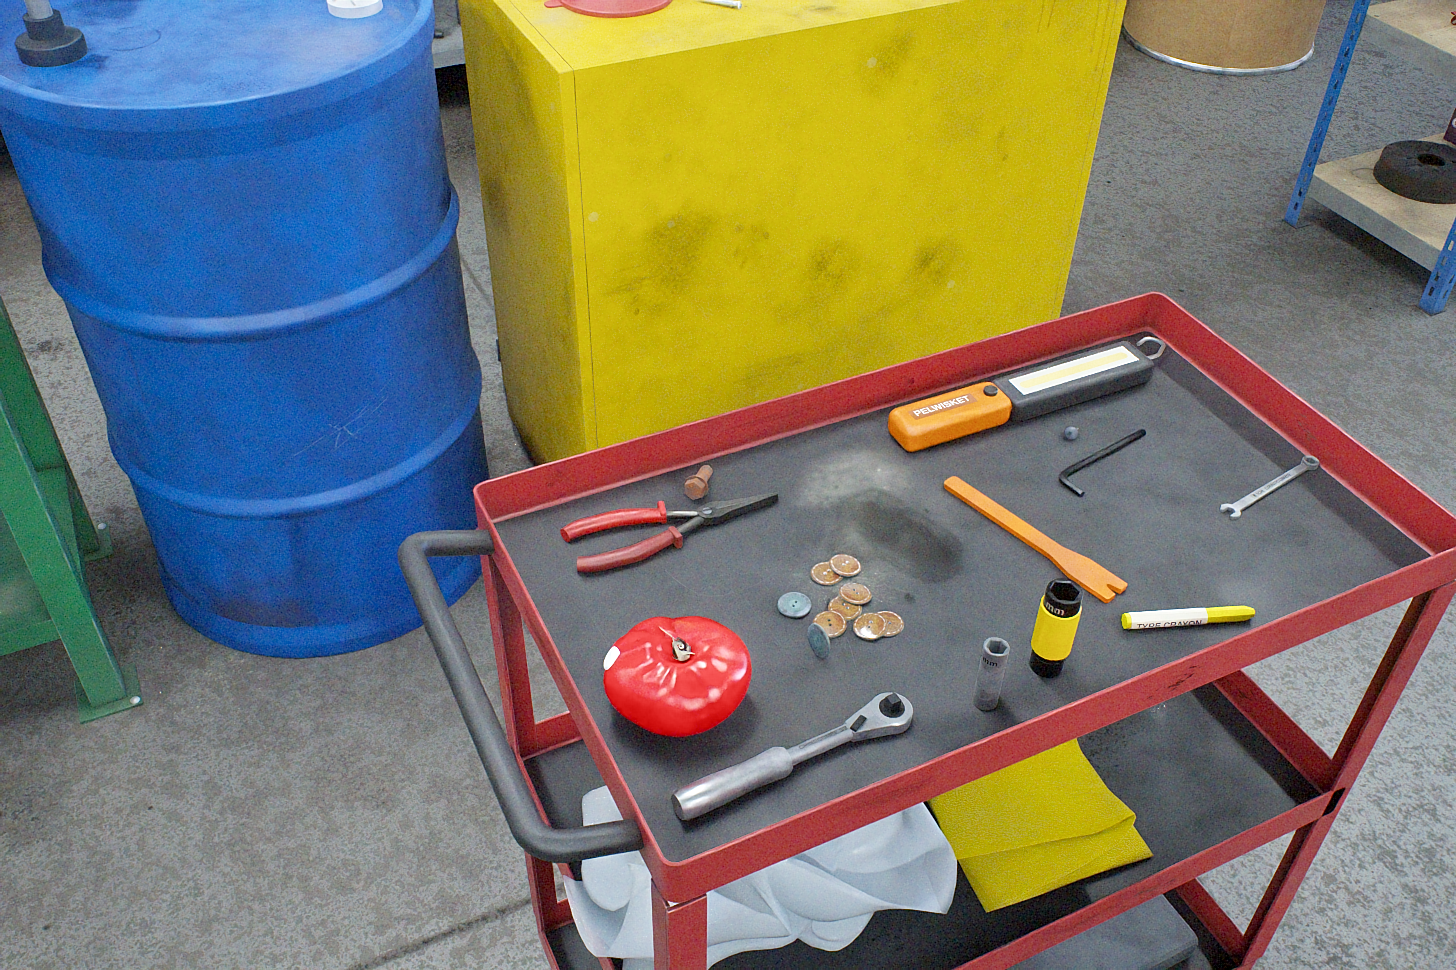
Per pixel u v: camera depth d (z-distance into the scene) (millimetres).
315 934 1751
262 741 1987
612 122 1737
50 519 1798
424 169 1791
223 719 2016
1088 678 1052
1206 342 1354
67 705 2031
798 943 1242
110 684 2008
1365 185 3073
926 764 930
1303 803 1317
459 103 3625
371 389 1858
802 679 1046
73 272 1717
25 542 1800
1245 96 3751
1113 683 1049
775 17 1808
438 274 1894
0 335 1982
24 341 2748
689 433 1220
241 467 1861
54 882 1802
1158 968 1567
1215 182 3364
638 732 1003
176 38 1714
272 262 1669
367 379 1845
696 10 1822
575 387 2012
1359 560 1160
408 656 2119
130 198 1589
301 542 1963
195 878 1810
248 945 1737
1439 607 1165
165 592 2194
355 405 1856
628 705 970
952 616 1100
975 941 1247
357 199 1690
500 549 1094
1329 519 1200
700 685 960
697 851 926
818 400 1269
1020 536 1169
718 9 1826
